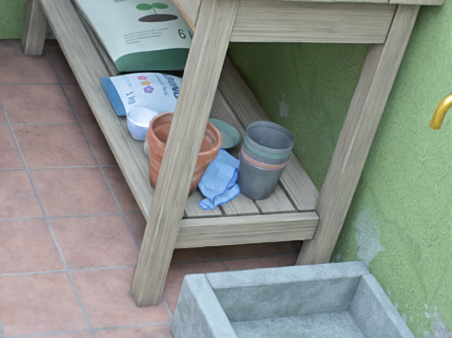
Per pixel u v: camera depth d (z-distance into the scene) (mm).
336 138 2985
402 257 2735
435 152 2605
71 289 2799
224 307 2712
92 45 3288
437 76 2587
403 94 2709
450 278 2569
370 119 2709
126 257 2940
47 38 3698
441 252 2596
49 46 3665
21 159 3165
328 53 3006
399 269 2748
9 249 2862
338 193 2816
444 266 2587
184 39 3253
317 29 2503
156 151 2719
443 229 2587
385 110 2779
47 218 2991
